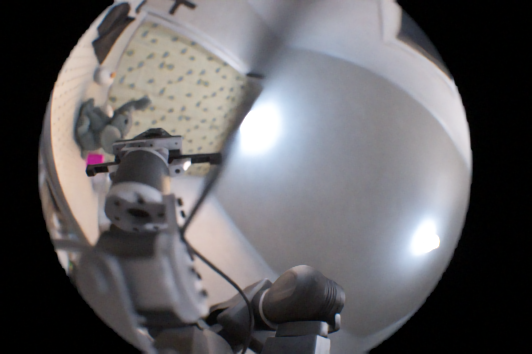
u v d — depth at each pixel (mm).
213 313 169
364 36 622
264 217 1969
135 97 463
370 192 1142
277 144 1923
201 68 623
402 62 471
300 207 1659
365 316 584
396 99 875
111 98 354
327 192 1469
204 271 1278
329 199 1445
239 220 2261
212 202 2554
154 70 447
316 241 1470
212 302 935
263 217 1980
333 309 80
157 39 326
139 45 280
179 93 647
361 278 959
